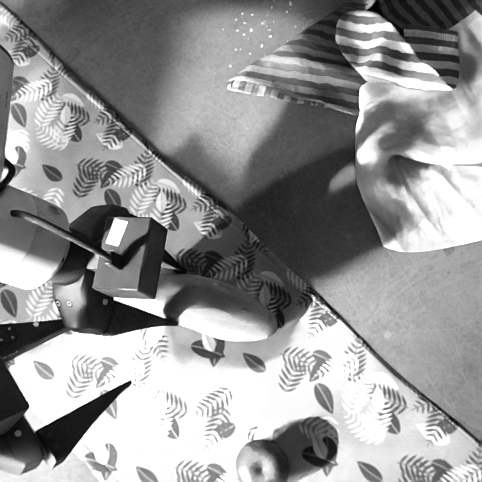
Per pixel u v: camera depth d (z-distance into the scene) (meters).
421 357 0.805
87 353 0.831
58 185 0.883
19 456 0.646
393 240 0.835
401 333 0.813
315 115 0.883
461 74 0.862
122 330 0.729
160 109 0.899
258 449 0.752
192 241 0.854
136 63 0.916
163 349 0.826
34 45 0.931
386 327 0.816
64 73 0.919
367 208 0.846
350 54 0.890
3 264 0.618
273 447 0.758
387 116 0.848
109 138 0.893
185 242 0.855
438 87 0.841
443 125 0.836
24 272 0.634
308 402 0.801
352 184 0.859
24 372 0.831
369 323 0.818
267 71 0.890
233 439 0.797
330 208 0.853
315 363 0.811
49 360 0.832
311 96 0.882
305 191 0.860
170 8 0.931
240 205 0.862
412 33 0.877
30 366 0.832
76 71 0.919
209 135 0.886
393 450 0.783
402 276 0.828
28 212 0.624
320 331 0.819
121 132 0.894
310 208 0.855
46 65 0.923
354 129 0.875
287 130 0.881
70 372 0.827
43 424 0.816
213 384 0.813
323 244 0.844
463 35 0.885
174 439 0.802
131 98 0.905
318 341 0.816
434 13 0.894
